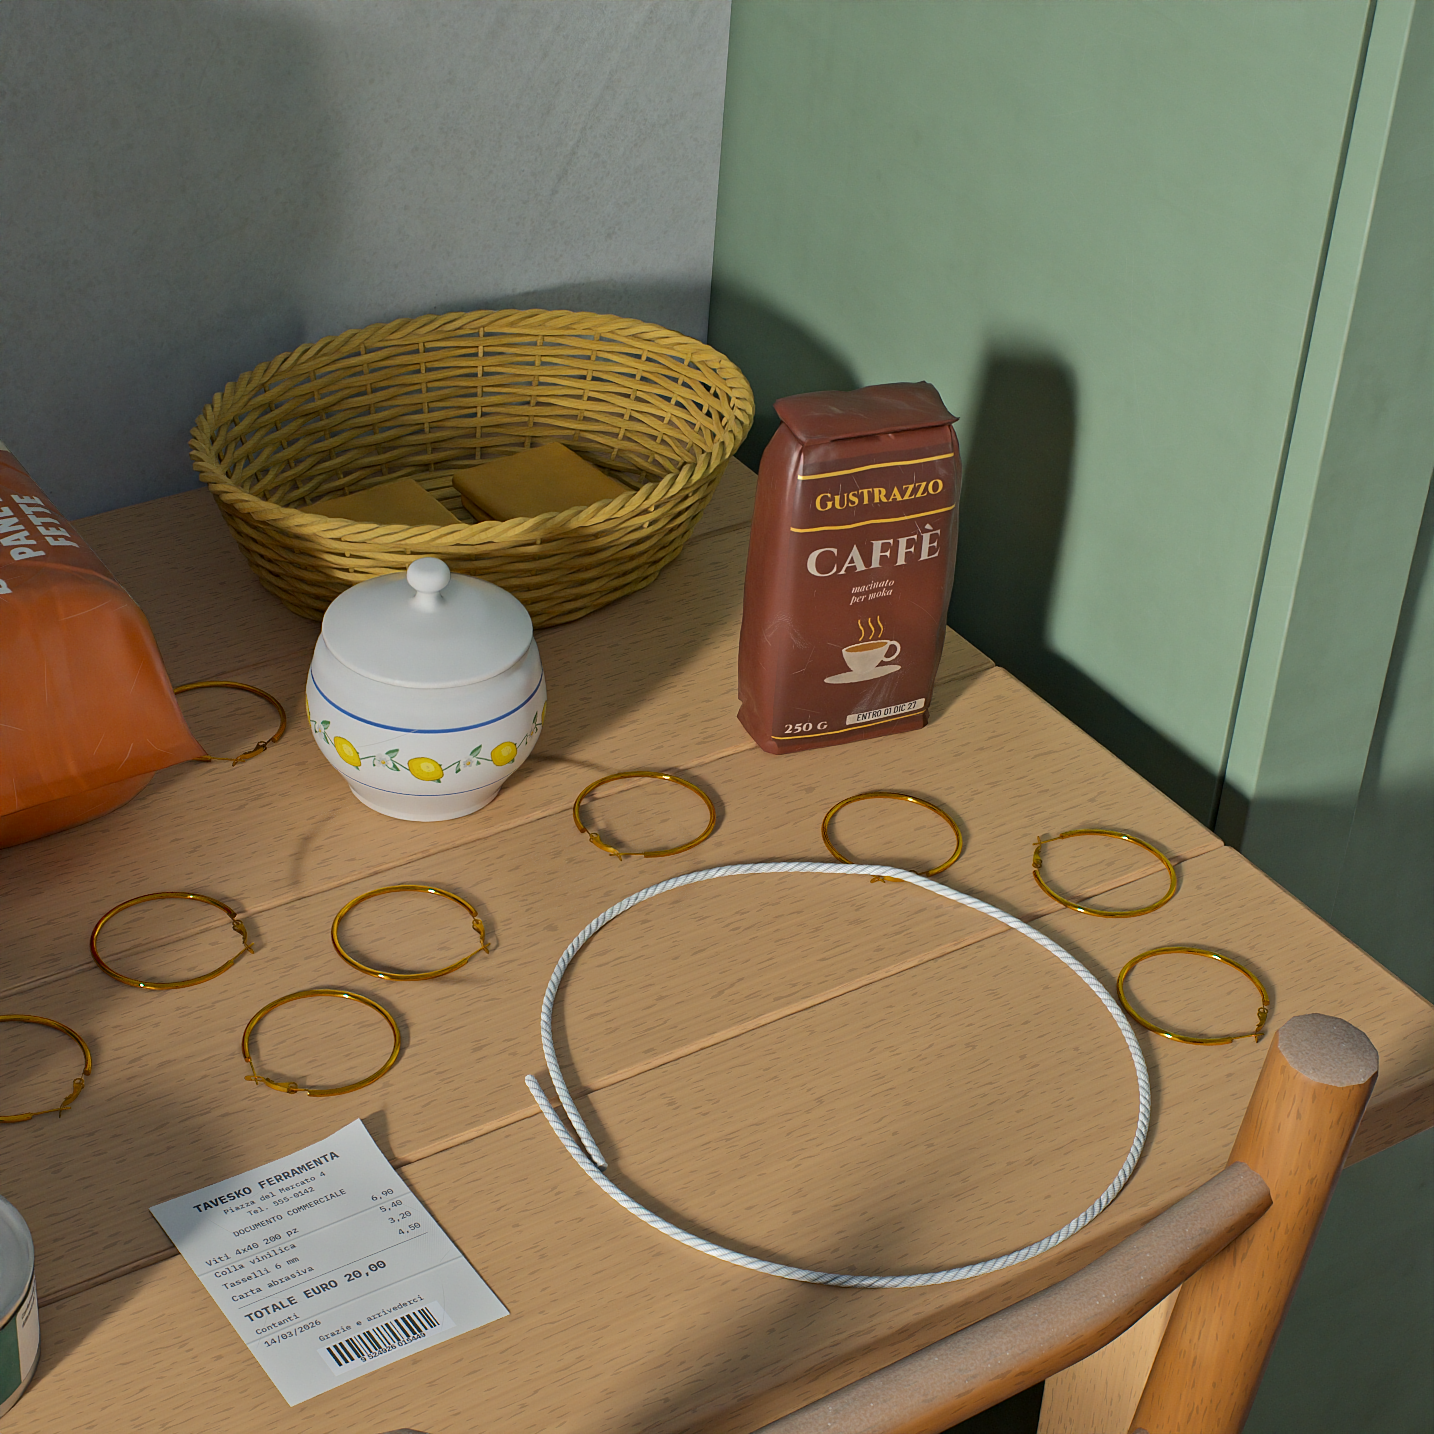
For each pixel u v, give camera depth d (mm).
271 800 1224
